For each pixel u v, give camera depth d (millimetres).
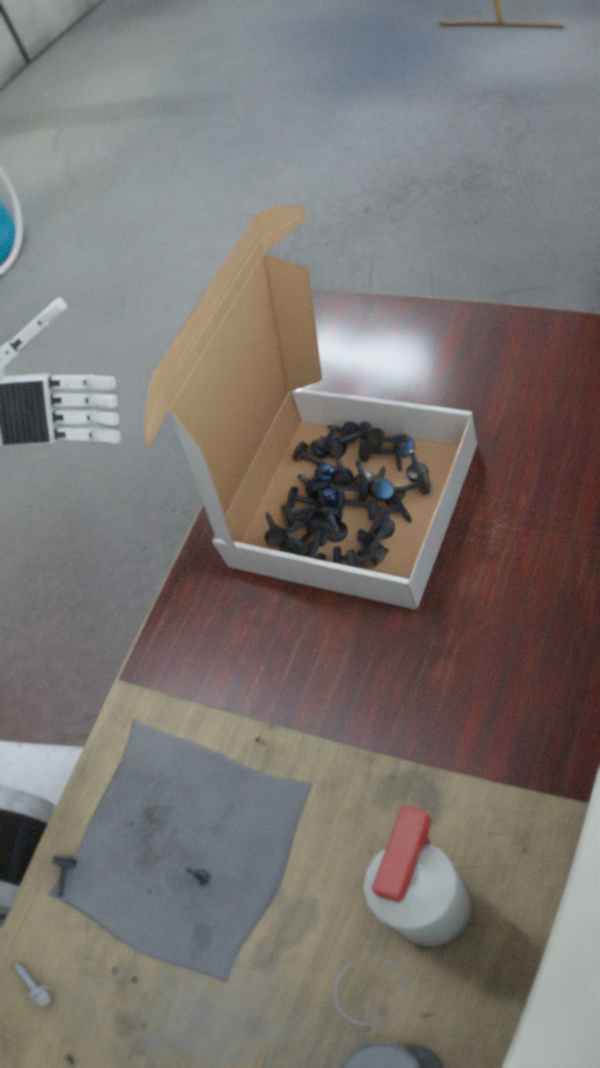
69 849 953
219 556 1127
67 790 997
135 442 2530
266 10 4217
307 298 1014
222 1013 806
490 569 1012
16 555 2413
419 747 916
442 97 3199
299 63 3685
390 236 2757
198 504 2334
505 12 3574
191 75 3910
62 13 4872
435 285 2570
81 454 2566
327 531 1059
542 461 1075
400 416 1122
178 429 874
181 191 3259
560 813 836
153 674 1054
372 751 929
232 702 1006
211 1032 797
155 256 3044
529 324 1210
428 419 1105
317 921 840
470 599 998
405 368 1223
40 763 1582
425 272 2614
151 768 985
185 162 3388
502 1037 724
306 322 1050
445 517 1043
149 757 994
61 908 914
